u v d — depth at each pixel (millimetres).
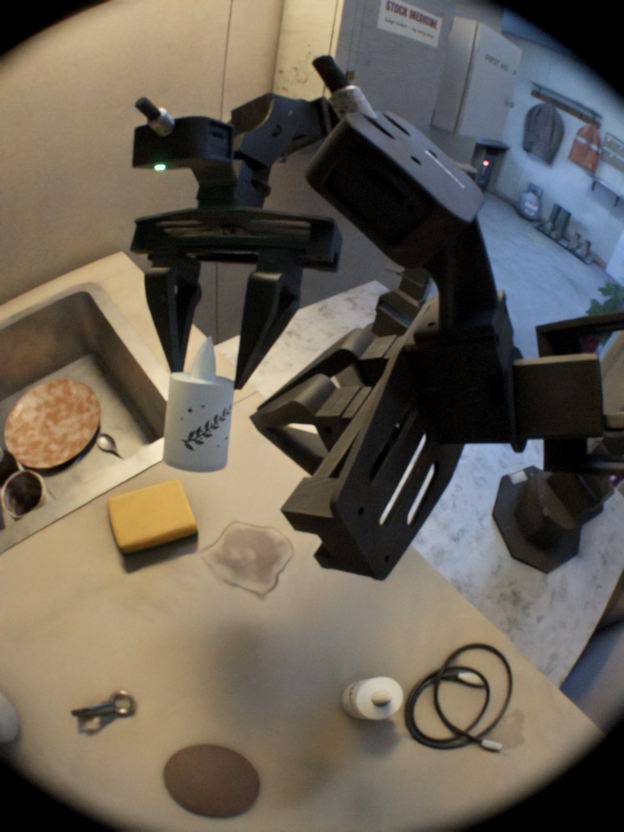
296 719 330
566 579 563
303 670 366
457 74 870
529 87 2997
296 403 170
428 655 381
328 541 128
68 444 685
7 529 412
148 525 420
